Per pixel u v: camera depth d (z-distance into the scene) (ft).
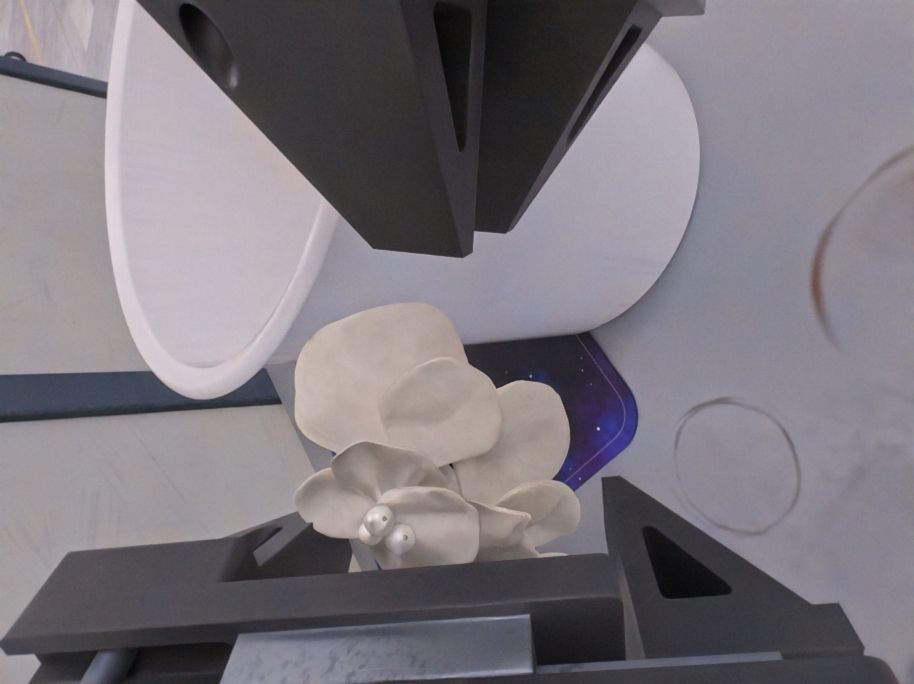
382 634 0.273
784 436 1.136
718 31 1.231
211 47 0.274
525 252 0.956
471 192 0.313
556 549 1.516
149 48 1.228
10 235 2.883
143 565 0.322
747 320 1.186
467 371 0.369
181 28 0.262
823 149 1.092
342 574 0.296
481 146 0.363
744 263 1.191
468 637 0.265
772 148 1.155
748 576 0.357
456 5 0.260
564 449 0.402
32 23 20.620
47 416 2.263
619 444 1.382
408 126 0.263
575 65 0.328
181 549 0.328
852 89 1.060
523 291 1.035
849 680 0.218
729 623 0.333
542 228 0.948
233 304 1.238
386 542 0.394
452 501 0.388
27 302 2.633
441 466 0.409
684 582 0.394
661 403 1.315
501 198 0.368
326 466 2.297
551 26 0.327
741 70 1.197
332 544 0.456
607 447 1.404
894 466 1.012
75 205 3.268
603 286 1.190
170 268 1.226
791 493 1.126
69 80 4.161
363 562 2.118
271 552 0.364
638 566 0.376
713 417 1.233
